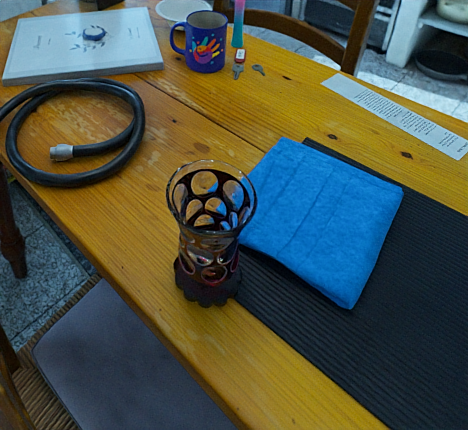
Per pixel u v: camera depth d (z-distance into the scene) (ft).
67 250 4.503
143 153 2.196
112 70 2.796
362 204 1.819
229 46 3.078
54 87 2.565
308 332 1.447
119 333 2.250
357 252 1.630
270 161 2.072
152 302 1.555
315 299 1.539
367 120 2.358
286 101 2.522
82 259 4.401
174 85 2.693
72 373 2.136
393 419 1.243
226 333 1.459
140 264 1.682
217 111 2.463
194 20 2.875
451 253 1.673
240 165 2.106
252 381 1.339
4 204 3.706
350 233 1.702
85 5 3.749
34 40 3.116
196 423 1.935
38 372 2.261
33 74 2.737
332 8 7.781
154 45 3.000
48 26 3.297
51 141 2.294
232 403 1.293
